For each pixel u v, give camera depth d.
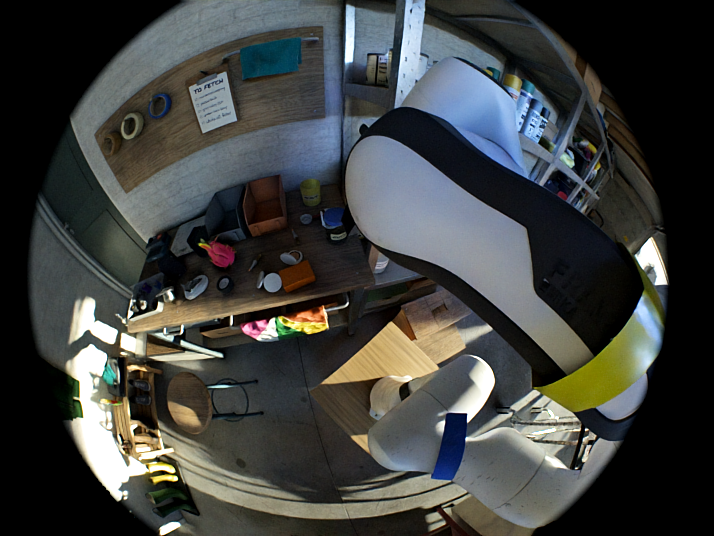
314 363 1.218
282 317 0.569
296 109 0.507
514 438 0.111
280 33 0.219
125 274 0.823
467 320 1.384
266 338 0.674
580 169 0.500
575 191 0.611
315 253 0.637
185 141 0.428
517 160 0.085
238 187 0.684
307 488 0.709
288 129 0.584
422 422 0.195
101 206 0.369
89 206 0.294
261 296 0.548
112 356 0.612
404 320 1.018
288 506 0.592
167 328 0.529
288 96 0.453
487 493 0.071
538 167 0.890
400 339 0.629
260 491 0.640
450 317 0.952
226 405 0.992
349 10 0.172
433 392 0.232
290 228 0.699
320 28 0.233
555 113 0.410
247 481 0.673
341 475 0.787
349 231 0.426
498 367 1.149
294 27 0.215
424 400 0.227
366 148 0.080
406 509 0.581
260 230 0.663
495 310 0.059
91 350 0.390
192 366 1.106
